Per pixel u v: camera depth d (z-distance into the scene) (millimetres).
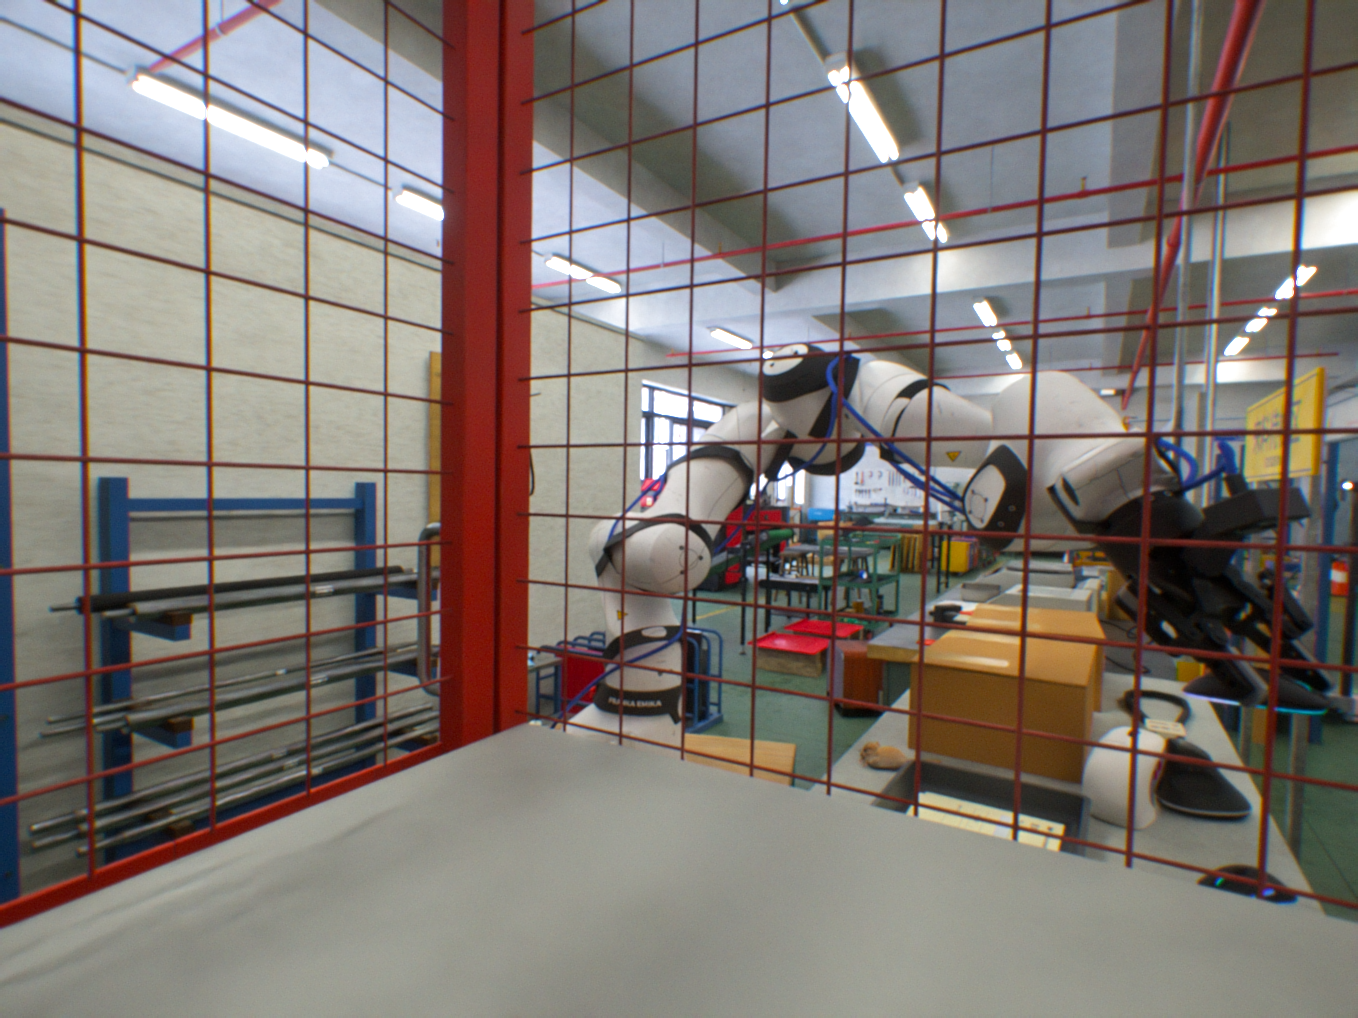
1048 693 932
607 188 4867
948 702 1000
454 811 374
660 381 11666
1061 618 1401
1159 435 325
